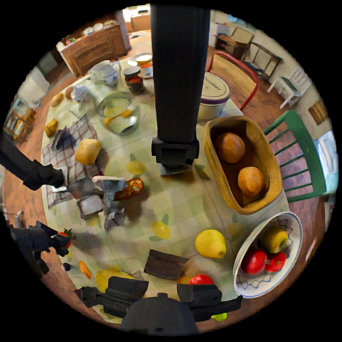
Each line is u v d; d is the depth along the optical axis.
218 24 1.256
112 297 0.070
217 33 1.477
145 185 0.322
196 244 0.248
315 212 0.887
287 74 1.017
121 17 0.922
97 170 0.335
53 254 0.869
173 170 0.319
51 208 0.305
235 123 0.319
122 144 0.355
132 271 0.259
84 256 0.266
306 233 0.826
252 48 1.291
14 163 0.124
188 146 0.176
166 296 0.068
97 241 0.282
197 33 0.055
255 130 0.298
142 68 0.373
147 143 0.353
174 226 0.294
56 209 0.304
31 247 0.103
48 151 0.364
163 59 0.081
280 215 0.224
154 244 0.282
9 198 1.046
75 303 0.627
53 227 0.286
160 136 0.170
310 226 0.842
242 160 0.327
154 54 0.078
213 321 0.593
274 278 0.173
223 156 0.304
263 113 1.309
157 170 0.332
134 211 0.305
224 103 0.301
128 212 0.305
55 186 0.294
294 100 1.178
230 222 0.290
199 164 0.333
